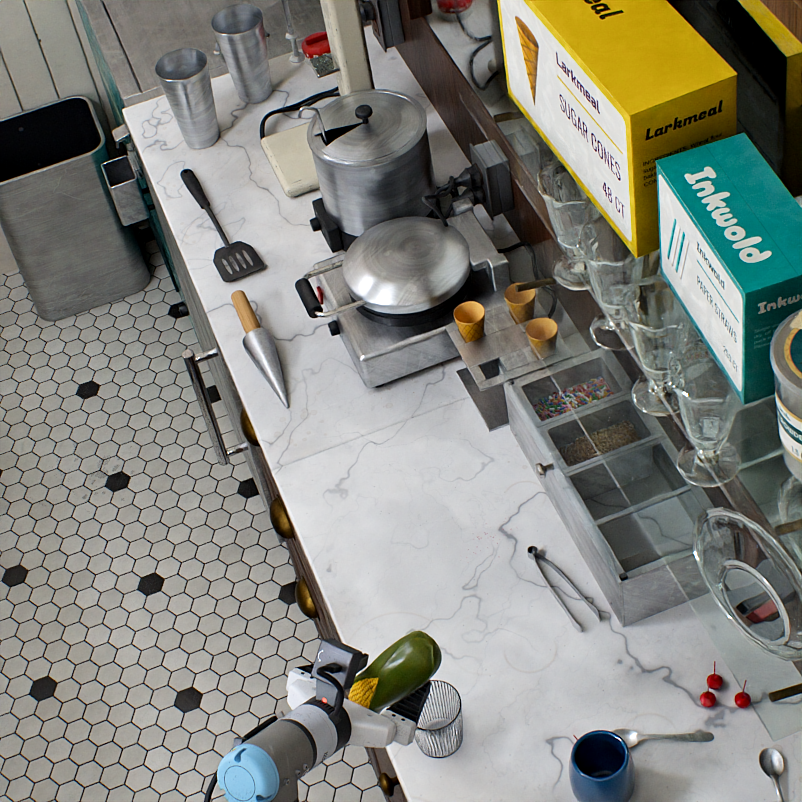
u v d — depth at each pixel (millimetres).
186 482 3811
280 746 1700
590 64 1687
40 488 3862
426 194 2814
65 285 4169
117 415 3985
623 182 1714
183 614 3560
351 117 2779
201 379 3029
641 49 1692
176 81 2997
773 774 2103
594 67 1683
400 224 2681
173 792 3272
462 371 2648
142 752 3344
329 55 2935
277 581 3583
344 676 1775
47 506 3822
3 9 3912
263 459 2989
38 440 3968
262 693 3398
